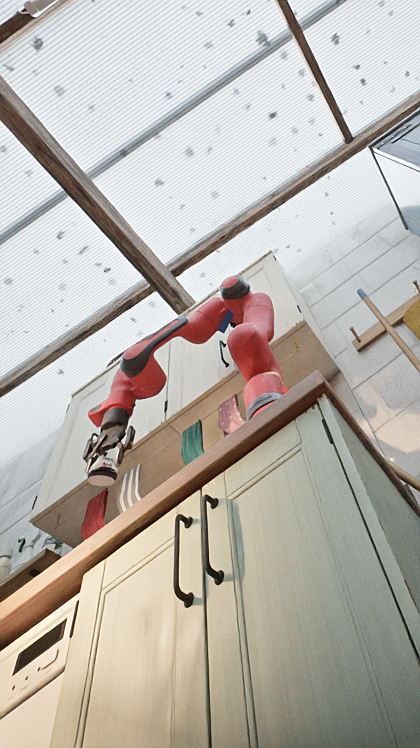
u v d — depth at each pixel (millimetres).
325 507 623
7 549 1697
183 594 619
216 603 603
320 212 2306
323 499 634
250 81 1946
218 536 684
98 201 1772
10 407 2358
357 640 488
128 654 623
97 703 594
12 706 674
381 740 418
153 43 1793
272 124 2050
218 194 2132
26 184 1906
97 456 1108
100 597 720
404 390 1390
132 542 771
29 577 1460
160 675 576
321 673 484
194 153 2021
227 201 2158
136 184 2018
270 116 2030
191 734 502
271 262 1919
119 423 1161
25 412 2394
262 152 2095
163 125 1937
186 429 1429
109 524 804
